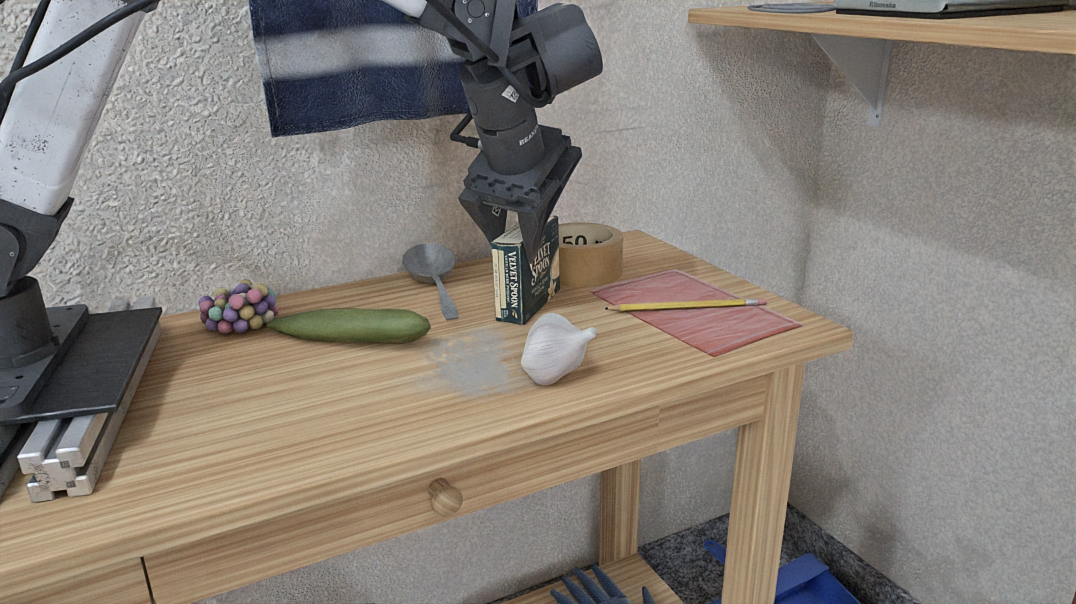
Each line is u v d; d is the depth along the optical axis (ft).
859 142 3.898
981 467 3.632
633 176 3.658
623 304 2.789
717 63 3.653
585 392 2.301
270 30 2.459
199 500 1.866
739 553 3.055
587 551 4.368
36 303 2.132
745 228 4.078
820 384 4.449
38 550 1.715
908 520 4.070
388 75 2.670
